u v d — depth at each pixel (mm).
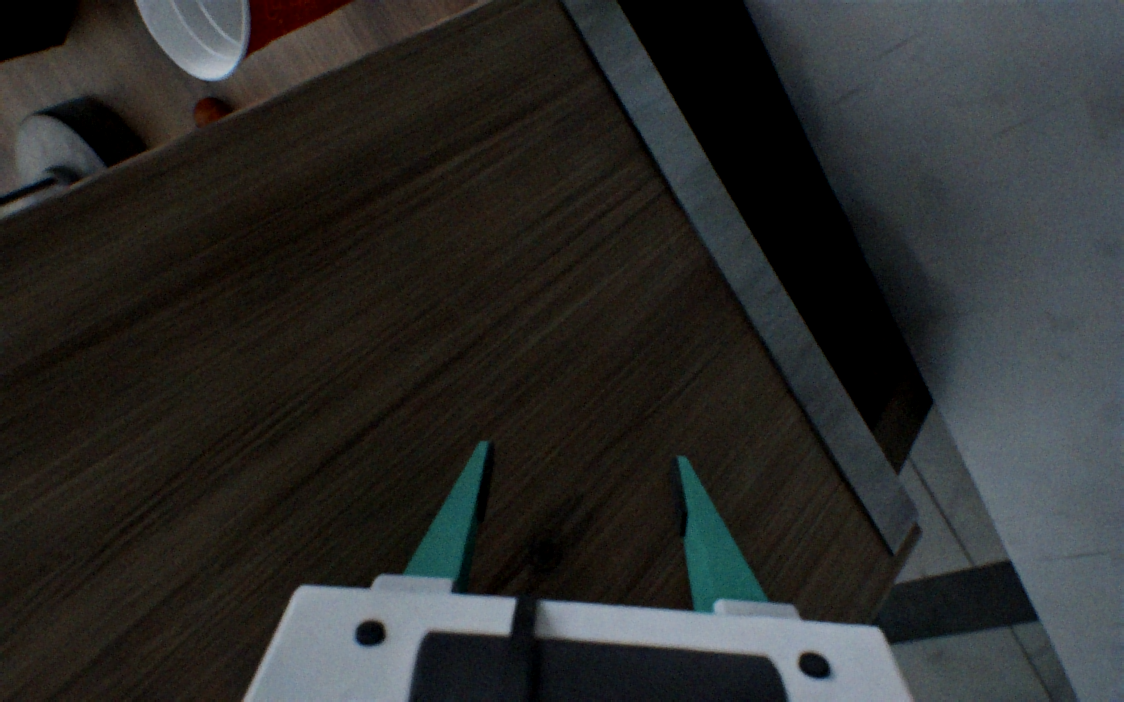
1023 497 521
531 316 334
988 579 1298
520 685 143
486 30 356
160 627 241
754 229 1252
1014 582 1276
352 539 276
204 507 255
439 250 319
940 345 508
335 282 293
